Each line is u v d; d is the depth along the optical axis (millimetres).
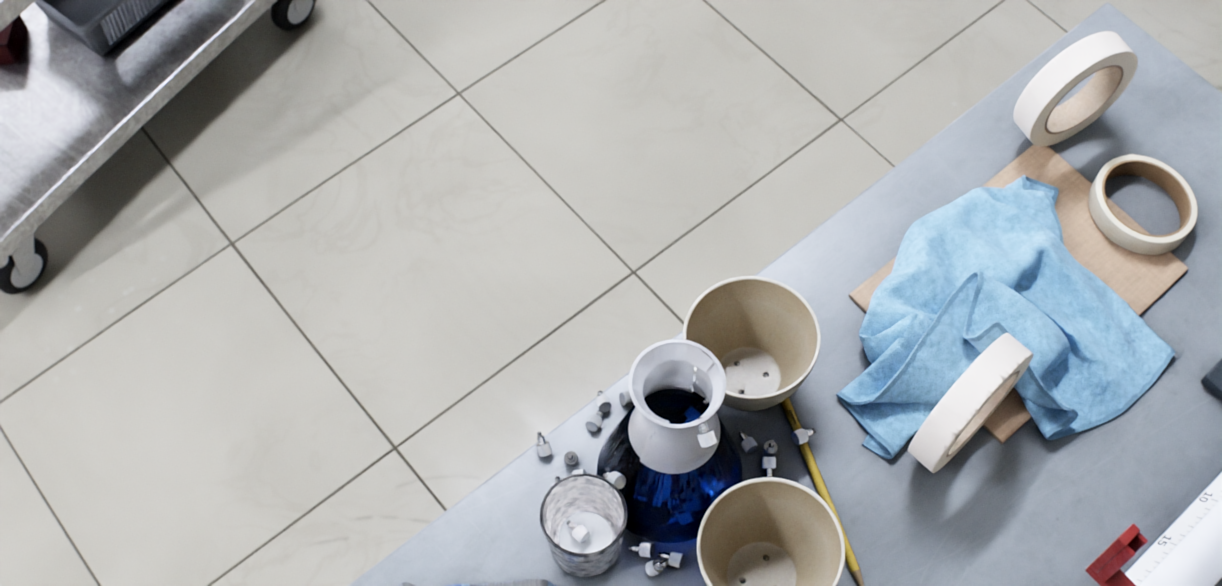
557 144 2145
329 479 1871
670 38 2250
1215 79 2207
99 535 1830
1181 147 1103
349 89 2205
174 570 1806
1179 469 962
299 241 2062
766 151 2136
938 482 960
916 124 2160
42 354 1970
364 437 1902
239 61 2238
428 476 1872
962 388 878
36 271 2004
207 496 1859
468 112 2179
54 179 1943
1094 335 1003
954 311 988
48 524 1838
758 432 981
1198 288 1036
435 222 2076
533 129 2160
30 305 2012
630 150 2138
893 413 982
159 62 2048
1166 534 903
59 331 1989
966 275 1011
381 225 2075
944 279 1007
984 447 973
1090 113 1091
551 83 2205
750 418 987
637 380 826
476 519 951
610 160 2129
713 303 973
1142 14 2277
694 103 2183
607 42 2247
